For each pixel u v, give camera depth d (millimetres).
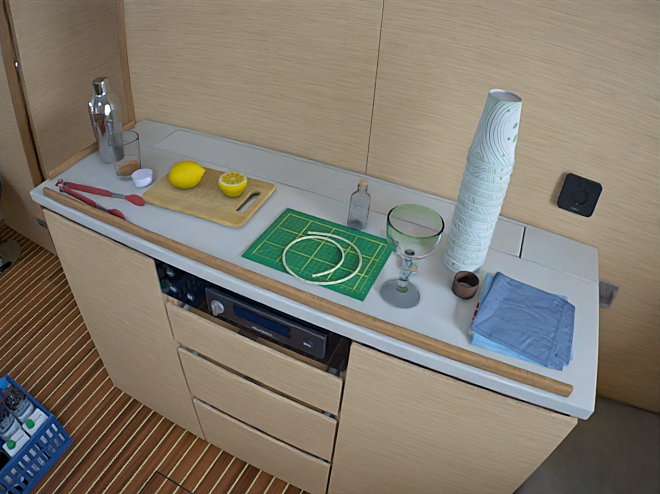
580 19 695
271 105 1112
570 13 698
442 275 840
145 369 1281
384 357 766
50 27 1611
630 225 863
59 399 1548
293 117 1105
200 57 1117
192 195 984
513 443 751
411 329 737
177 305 1019
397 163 1053
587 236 929
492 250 903
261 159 1142
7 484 1132
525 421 705
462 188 764
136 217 937
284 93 1077
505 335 714
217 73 1125
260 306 836
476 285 781
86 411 1527
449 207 1014
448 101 915
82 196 953
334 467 1096
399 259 870
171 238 888
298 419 1024
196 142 1206
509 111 651
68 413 1507
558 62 762
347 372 832
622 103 741
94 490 1286
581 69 747
